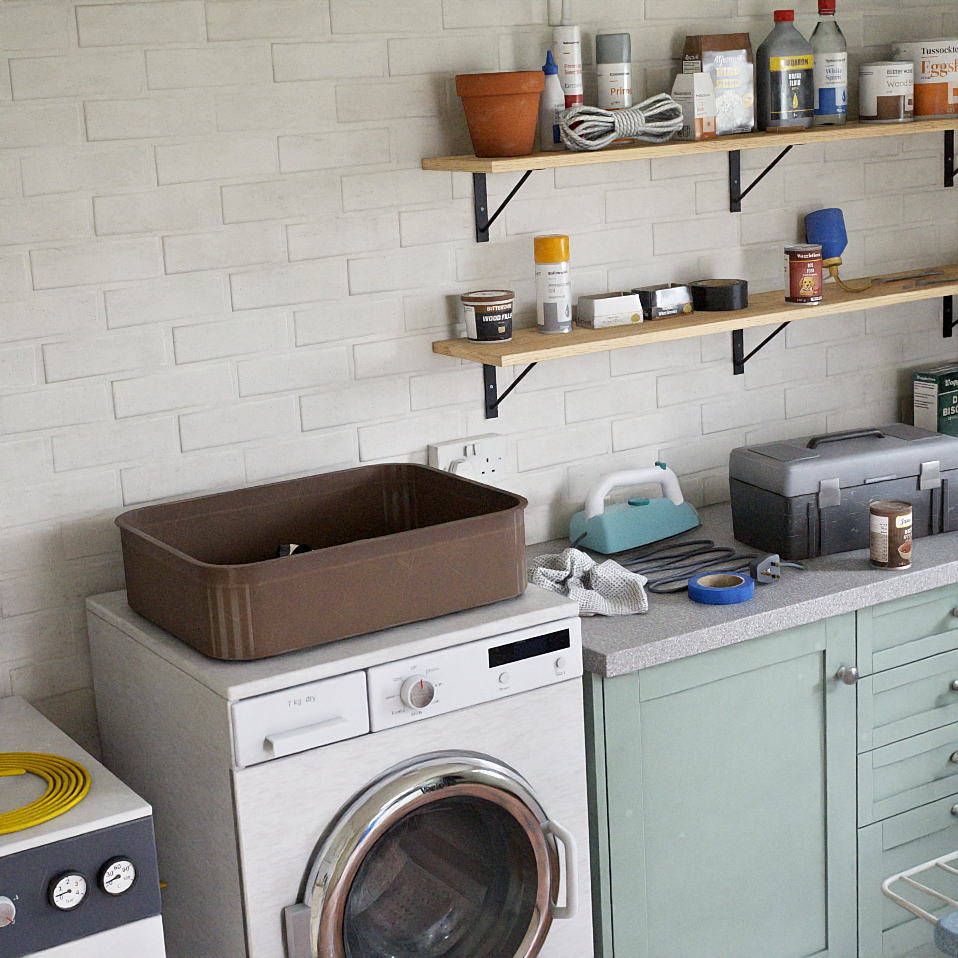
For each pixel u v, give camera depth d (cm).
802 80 347.4
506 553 278.2
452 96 321.3
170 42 291.8
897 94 353.0
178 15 291.6
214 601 256.9
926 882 338.7
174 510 293.4
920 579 316.8
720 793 306.3
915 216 387.3
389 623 268.9
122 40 287.4
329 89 308.6
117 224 292.1
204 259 301.2
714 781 305.1
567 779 284.5
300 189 308.5
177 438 304.4
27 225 284.2
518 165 303.4
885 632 321.3
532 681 277.0
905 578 314.8
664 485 345.0
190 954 281.1
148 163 293.4
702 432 365.8
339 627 264.3
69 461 294.7
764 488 328.3
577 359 345.7
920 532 336.3
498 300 319.3
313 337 314.7
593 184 341.1
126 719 288.4
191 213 298.7
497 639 272.2
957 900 344.1
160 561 270.3
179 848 277.2
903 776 330.2
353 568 263.9
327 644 265.5
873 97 354.2
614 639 288.8
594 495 335.6
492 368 335.0
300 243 310.2
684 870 304.9
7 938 238.0
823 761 318.4
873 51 373.3
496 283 333.4
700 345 361.8
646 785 297.1
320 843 262.8
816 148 369.1
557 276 326.8
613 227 345.4
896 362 391.7
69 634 300.0
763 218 364.7
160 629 276.9
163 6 290.0
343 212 313.9
